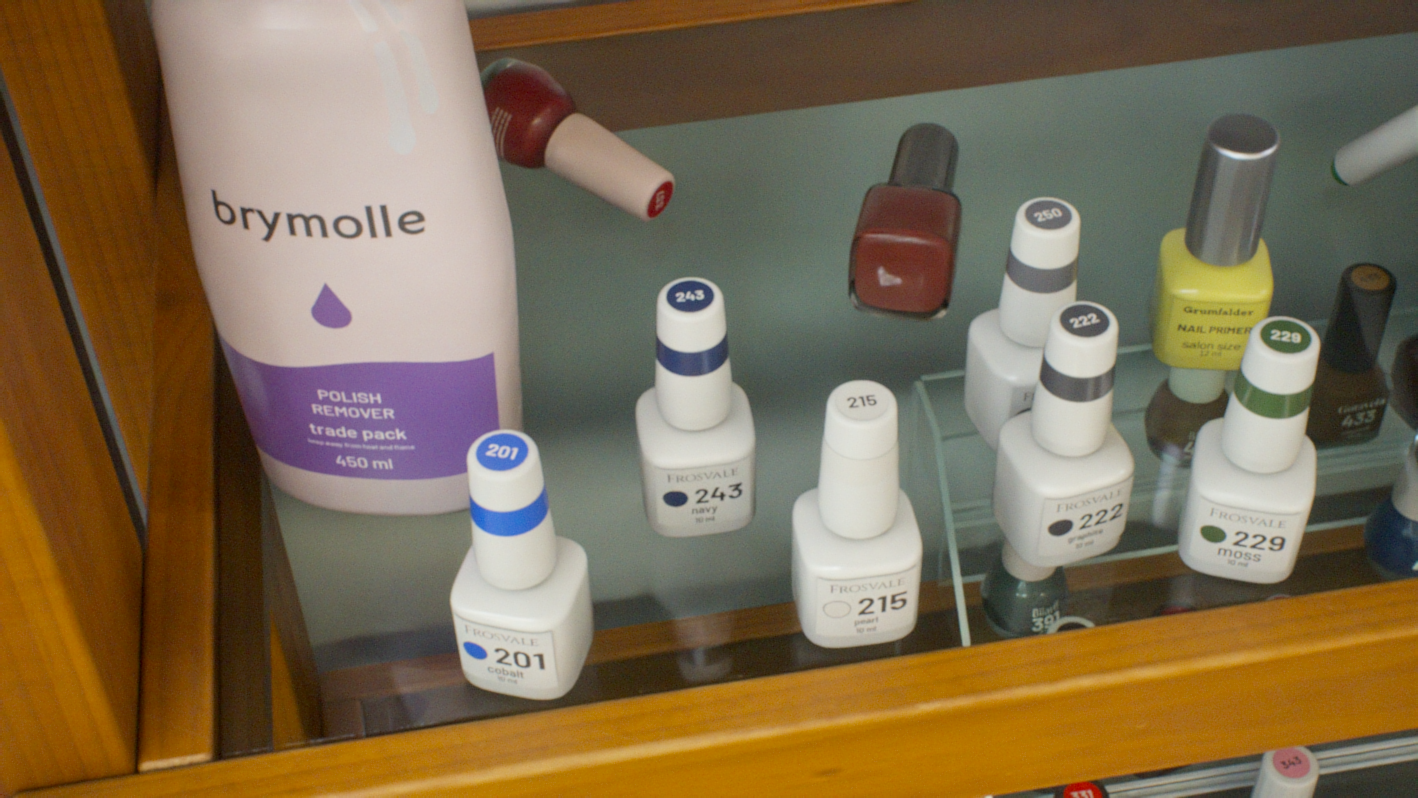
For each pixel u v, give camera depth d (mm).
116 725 489
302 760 501
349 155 469
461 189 484
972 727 517
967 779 533
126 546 531
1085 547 537
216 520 566
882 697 510
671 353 513
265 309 505
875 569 503
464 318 508
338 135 465
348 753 502
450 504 555
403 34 449
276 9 443
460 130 475
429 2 453
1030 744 527
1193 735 537
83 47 625
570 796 508
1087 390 504
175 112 476
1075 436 514
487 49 718
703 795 517
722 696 512
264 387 529
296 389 524
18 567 445
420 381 518
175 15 452
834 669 517
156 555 550
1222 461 522
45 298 474
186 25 450
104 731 489
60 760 494
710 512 544
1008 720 517
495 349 523
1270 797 736
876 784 527
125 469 851
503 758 500
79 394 497
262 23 443
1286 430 504
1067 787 728
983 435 572
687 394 521
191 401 592
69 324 777
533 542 484
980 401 567
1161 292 583
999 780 536
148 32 700
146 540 555
